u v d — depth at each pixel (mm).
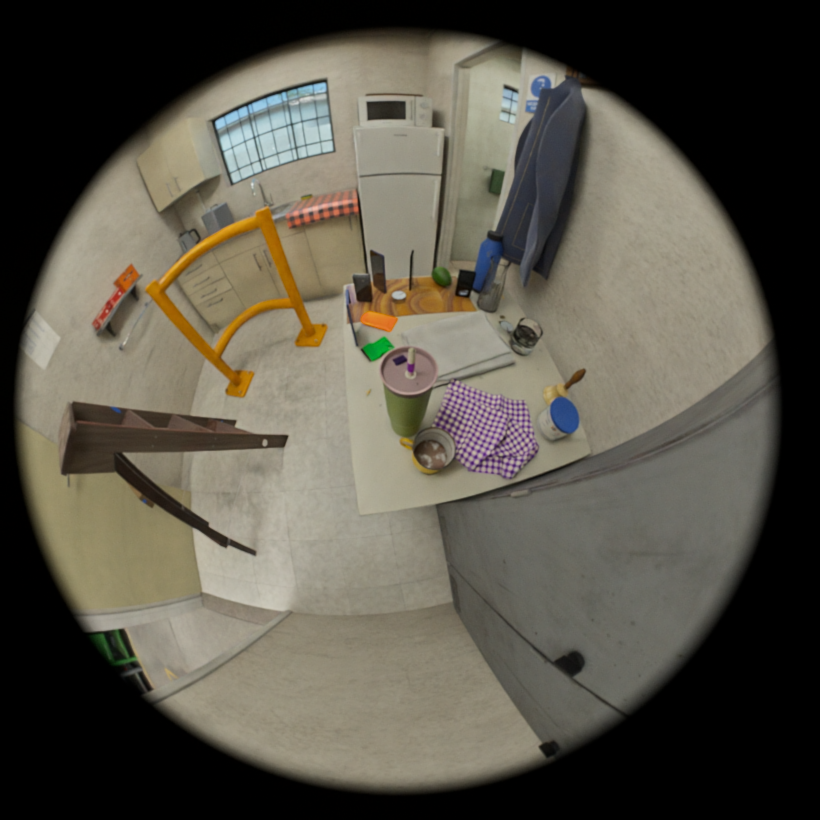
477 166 1079
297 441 1289
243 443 901
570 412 460
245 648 384
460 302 728
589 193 236
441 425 535
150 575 451
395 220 1200
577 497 161
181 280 1064
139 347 791
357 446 519
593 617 94
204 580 838
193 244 964
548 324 646
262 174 870
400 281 782
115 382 589
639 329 291
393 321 680
